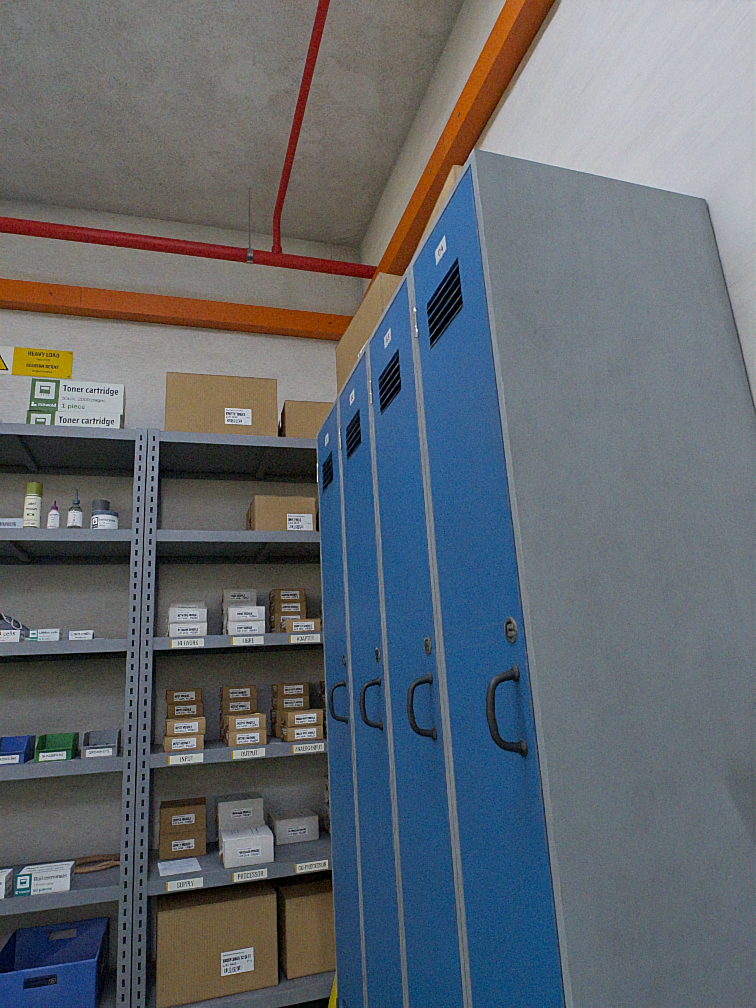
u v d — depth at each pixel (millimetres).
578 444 886
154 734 2460
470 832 935
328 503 1879
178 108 2468
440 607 1065
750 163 1027
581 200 1017
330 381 3096
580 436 890
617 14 1356
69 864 1956
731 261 1062
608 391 927
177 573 2649
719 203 1088
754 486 965
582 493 866
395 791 1257
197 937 1982
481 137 1988
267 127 2583
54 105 2413
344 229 3208
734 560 915
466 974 934
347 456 1684
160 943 1946
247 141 2644
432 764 1079
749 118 1029
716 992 736
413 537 1192
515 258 942
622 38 1339
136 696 2077
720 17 1087
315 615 2775
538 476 852
